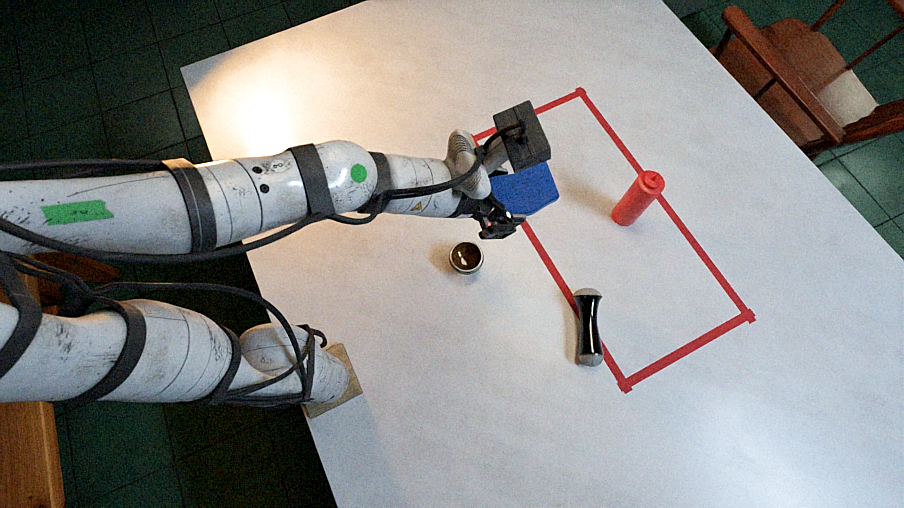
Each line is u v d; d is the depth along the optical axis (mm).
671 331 951
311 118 1158
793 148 1114
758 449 867
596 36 1252
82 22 2257
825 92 1531
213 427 1559
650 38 1248
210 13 2271
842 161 1930
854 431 877
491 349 940
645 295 980
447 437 879
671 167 1097
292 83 1199
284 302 980
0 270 288
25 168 307
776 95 1522
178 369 409
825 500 835
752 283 988
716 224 1041
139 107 2060
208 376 449
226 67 1221
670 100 1170
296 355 587
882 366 922
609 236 1032
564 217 1050
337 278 999
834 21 2222
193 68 1221
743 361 928
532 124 511
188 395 444
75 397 345
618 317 963
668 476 851
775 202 1060
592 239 1029
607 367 925
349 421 891
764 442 871
